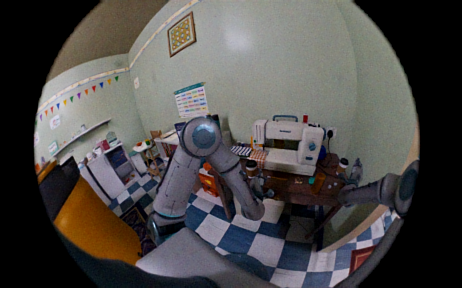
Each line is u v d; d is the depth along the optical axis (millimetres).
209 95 1017
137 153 1912
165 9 587
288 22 389
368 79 214
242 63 731
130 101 1831
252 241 807
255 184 481
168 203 213
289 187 516
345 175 442
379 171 191
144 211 1179
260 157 676
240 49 673
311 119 682
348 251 286
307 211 929
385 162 154
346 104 475
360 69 255
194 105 1163
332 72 437
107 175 1247
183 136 219
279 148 794
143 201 1356
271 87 729
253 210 336
